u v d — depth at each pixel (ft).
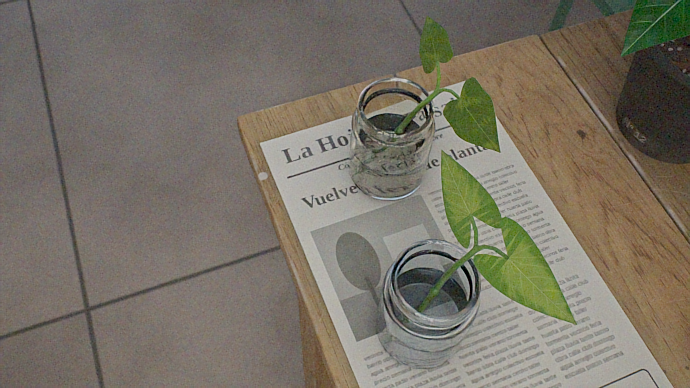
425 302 1.394
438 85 1.490
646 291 1.613
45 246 4.808
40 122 5.395
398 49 5.938
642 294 1.609
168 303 4.605
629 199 1.752
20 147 5.260
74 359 4.379
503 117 1.886
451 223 1.319
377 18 6.137
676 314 1.584
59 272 4.704
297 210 1.695
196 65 5.768
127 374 4.338
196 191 5.092
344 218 1.687
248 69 5.762
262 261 4.795
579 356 1.514
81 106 5.494
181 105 5.530
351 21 6.107
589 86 1.957
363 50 5.919
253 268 4.764
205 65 5.771
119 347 4.431
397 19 6.138
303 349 3.346
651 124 1.721
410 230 1.674
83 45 5.854
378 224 1.680
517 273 1.213
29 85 5.596
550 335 1.538
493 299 1.581
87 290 4.638
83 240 4.843
